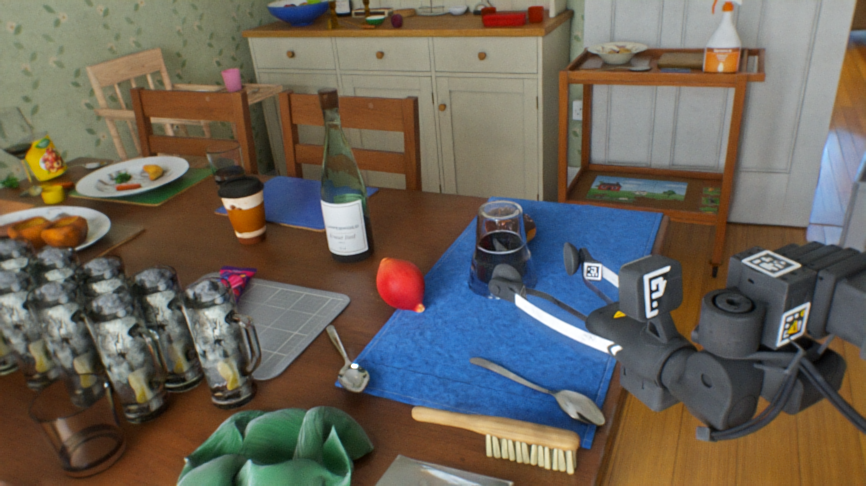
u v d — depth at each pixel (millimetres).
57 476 733
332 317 975
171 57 2644
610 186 2594
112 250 1255
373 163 1504
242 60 3024
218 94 1618
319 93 1017
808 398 489
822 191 2971
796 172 2577
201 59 2793
